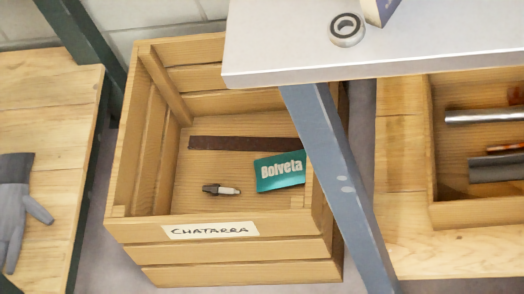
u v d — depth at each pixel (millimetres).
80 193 1758
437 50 921
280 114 1953
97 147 1850
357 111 1929
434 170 1582
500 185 1567
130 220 1620
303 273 1734
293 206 1558
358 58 939
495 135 1613
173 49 1809
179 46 1800
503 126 1618
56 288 1662
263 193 1872
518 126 1611
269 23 987
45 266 1689
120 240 1675
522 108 1602
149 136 1823
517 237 1527
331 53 949
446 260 1537
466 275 1526
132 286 1858
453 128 1639
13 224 1728
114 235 1660
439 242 1554
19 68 1931
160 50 1814
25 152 1808
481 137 1618
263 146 1920
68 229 1715
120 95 1974
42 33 1939
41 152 1814
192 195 1909
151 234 1646
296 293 1769
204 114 1987
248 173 1903
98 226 1944
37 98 1882
